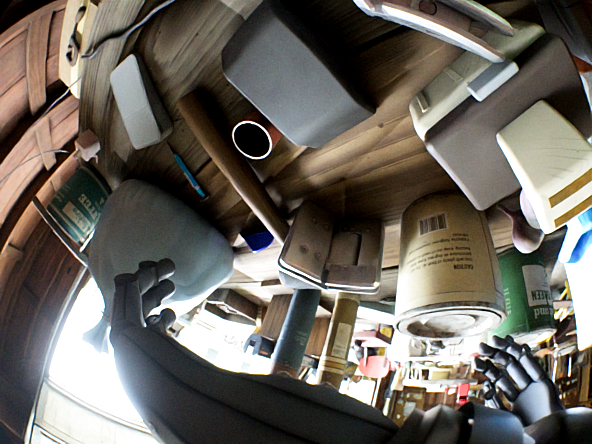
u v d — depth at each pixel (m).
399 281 0.200
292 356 0.314
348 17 0.114
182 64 0.167
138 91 0.183
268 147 0.204
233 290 0.688
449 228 0.174
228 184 0.292
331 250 0.253
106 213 0.292
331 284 0.227
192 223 0.319
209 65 0.166
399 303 0.181
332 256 0.247
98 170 0.379
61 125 0.673
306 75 0.127
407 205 0.235
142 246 0.268
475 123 0.085
